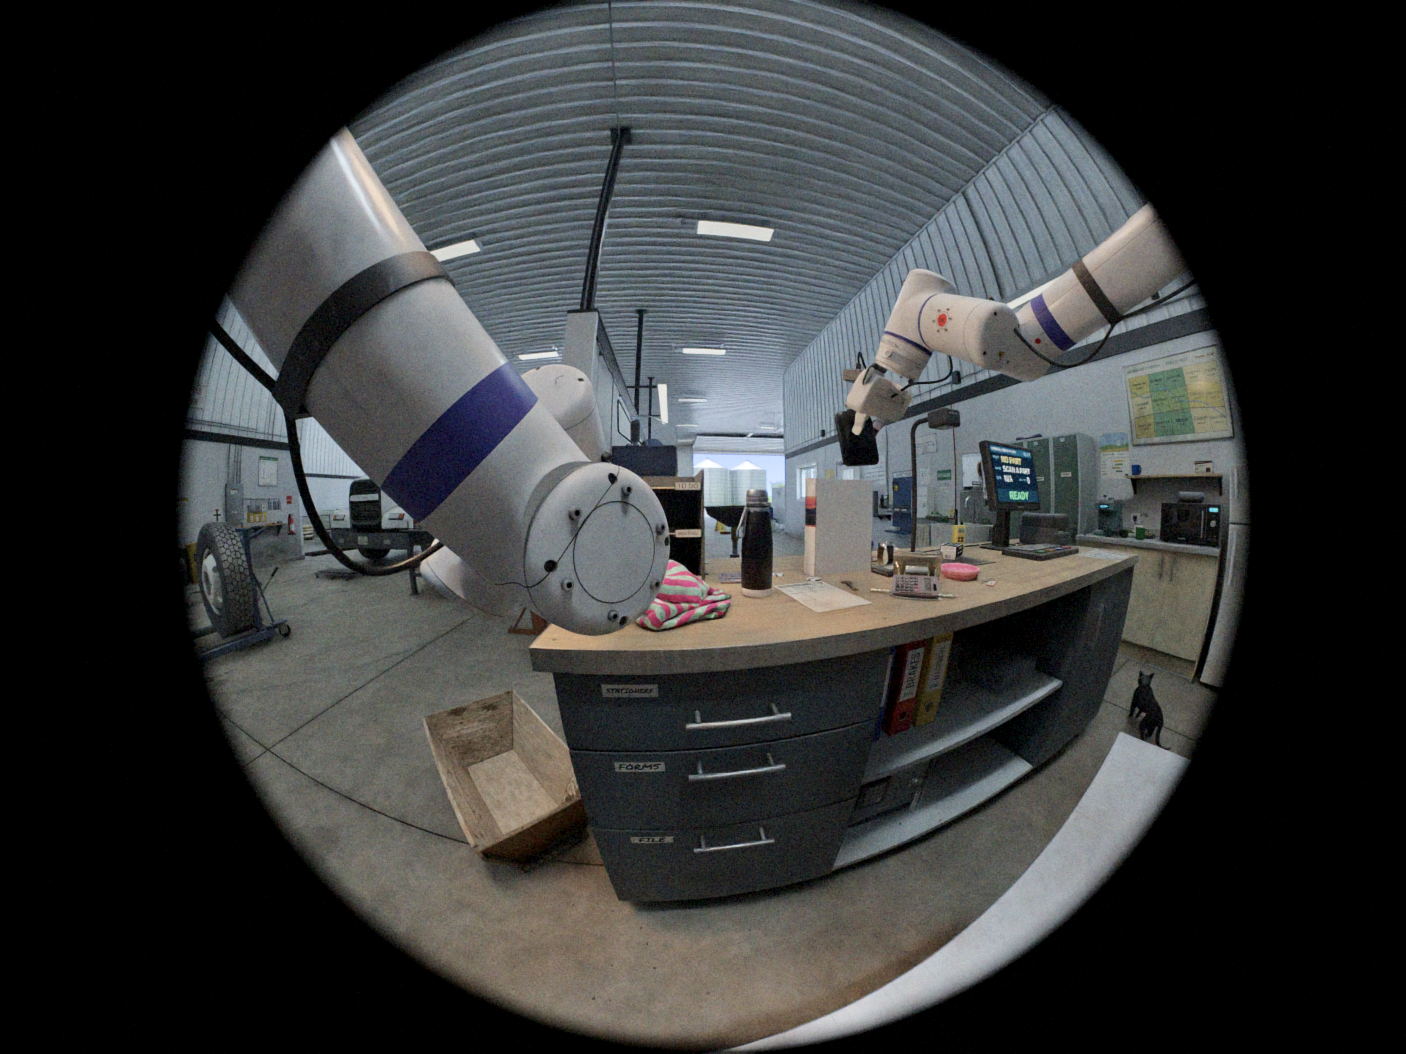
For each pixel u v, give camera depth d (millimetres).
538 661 431
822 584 805
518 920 394
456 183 2233
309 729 705
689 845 496
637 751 476
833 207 3419
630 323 7091
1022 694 719
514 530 136
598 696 459
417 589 3411
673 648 460
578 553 152
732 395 13205
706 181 3104
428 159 1672
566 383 280
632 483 180
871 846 628
